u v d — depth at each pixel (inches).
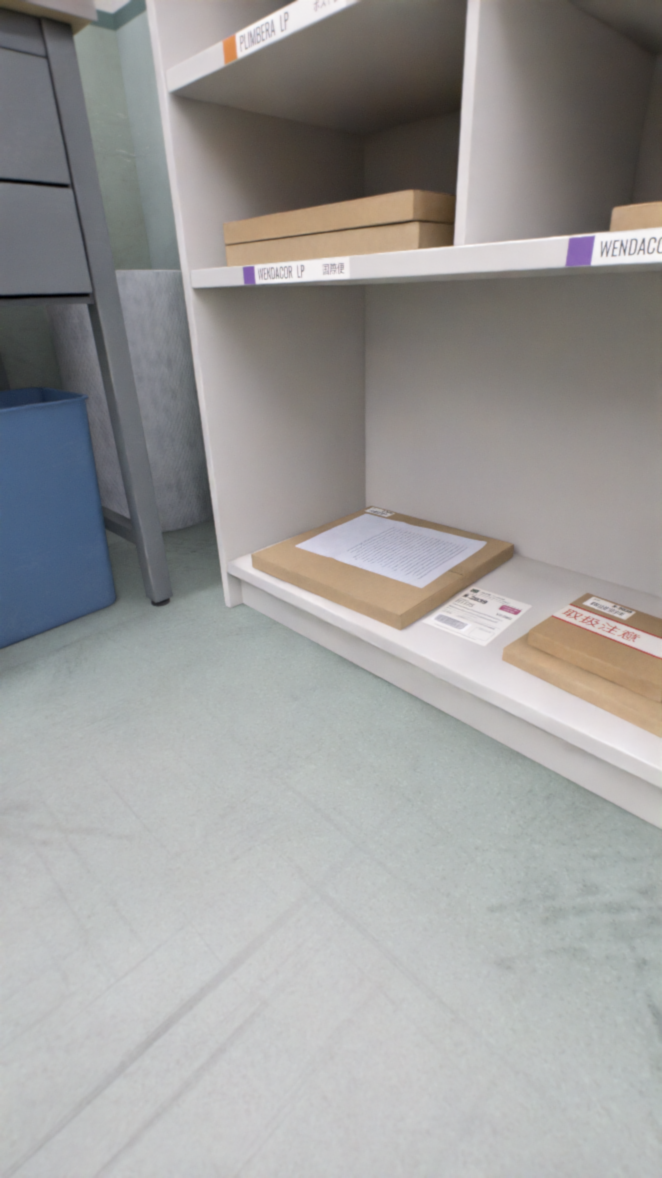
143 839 25.46
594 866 23.60
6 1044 18.58
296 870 23.86
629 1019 18.67
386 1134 16.31
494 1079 17.36
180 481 57.63
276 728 31.71
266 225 29.33
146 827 26.04
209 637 40.40
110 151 57.74
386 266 24.16
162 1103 17.09
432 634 32.52
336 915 22.09
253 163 34.45
